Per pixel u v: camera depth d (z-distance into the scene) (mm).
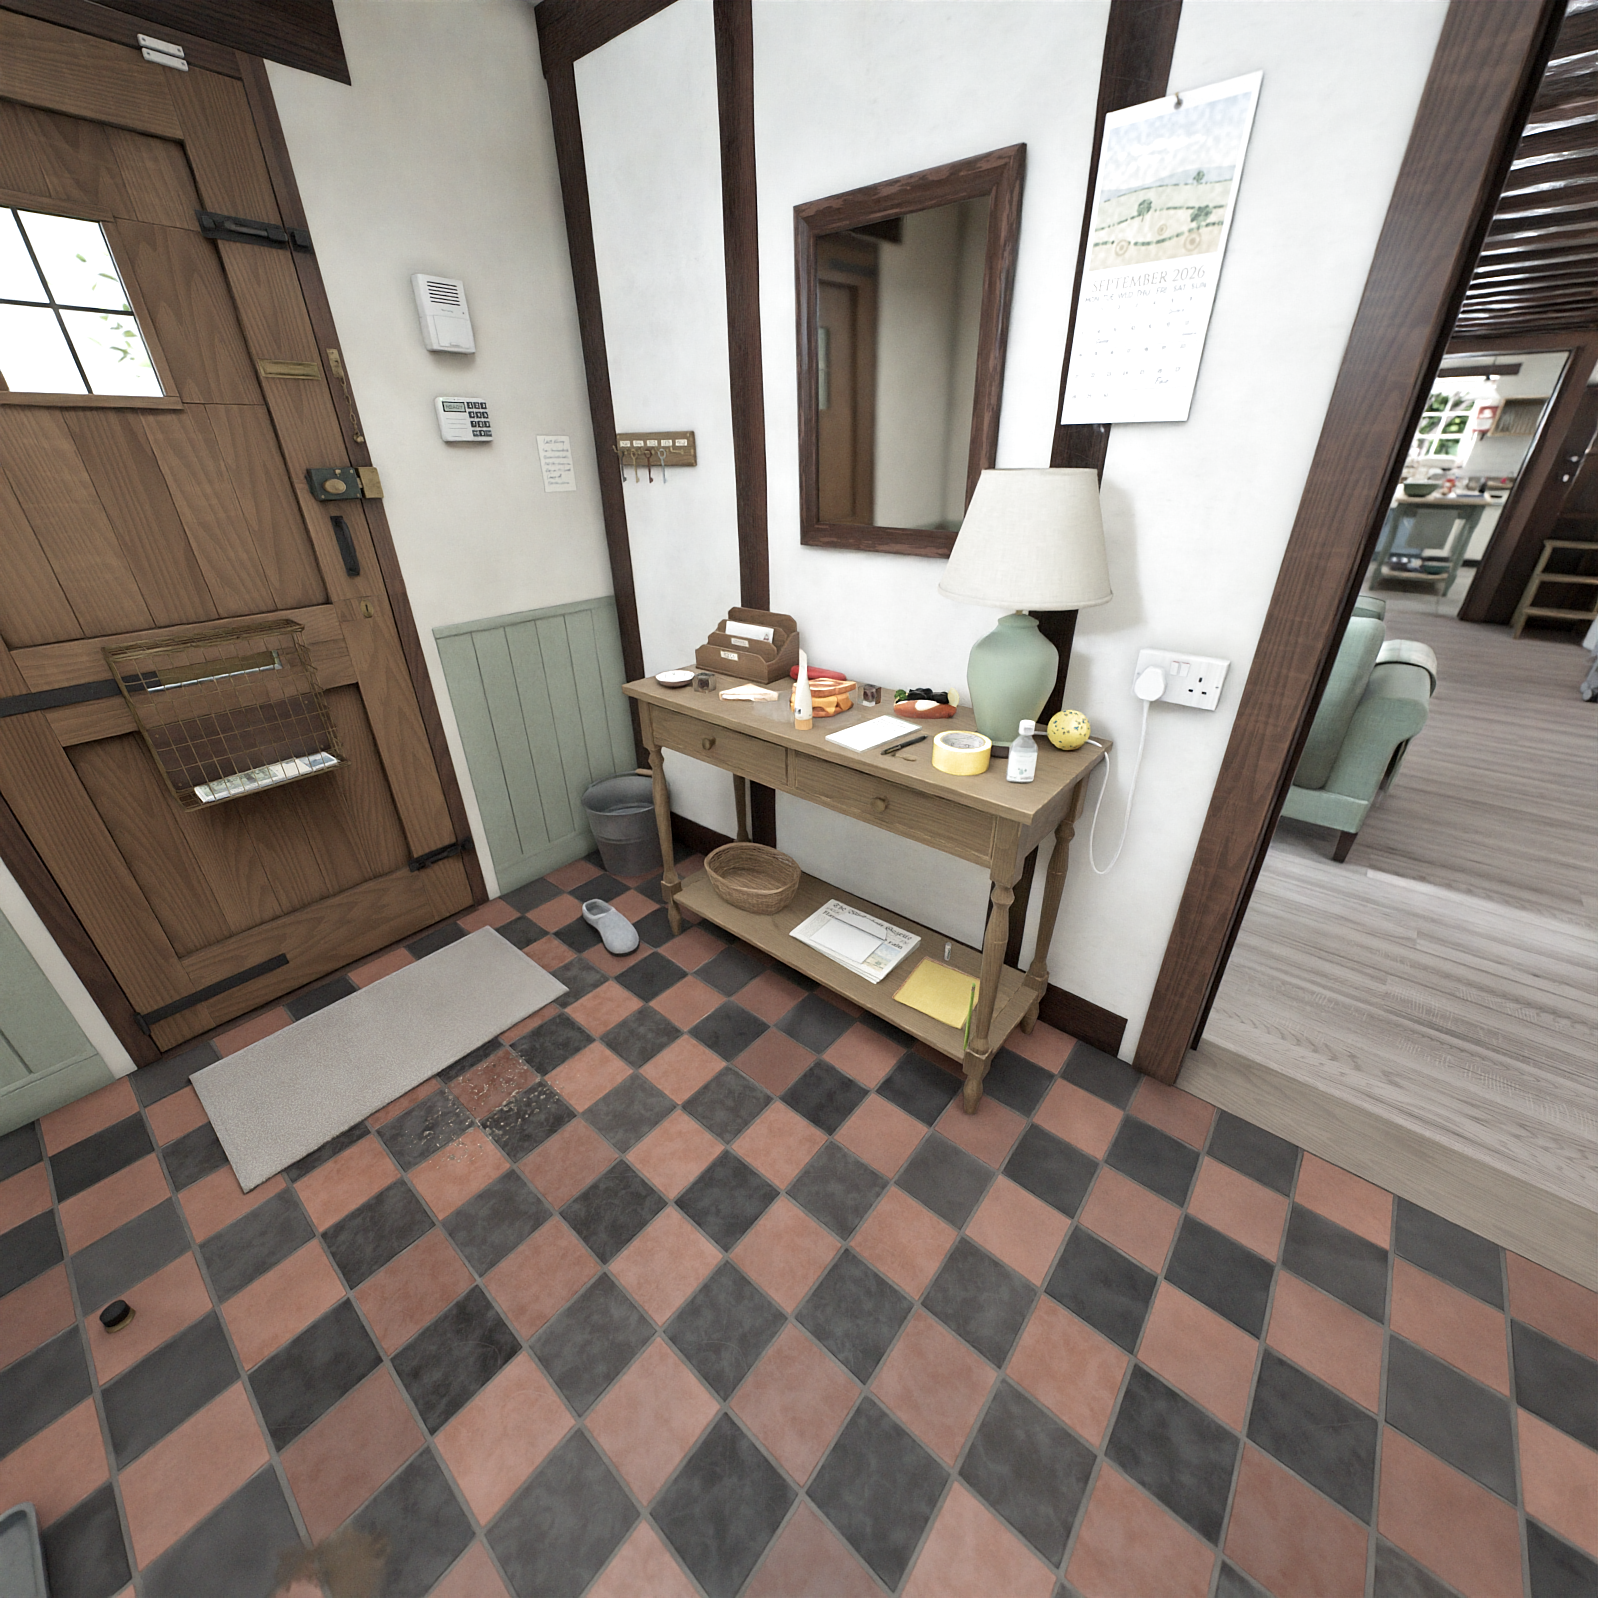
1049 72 1099
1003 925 1299
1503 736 3515
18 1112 1534
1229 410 1106
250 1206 1376
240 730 1644
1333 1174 1417
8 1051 1494
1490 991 1885
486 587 2000
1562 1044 1717
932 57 1194
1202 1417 1065
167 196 1332
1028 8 1088
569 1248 1299
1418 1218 1335
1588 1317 1182
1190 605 1240
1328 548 1077
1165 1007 1544
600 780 2490
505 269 1801
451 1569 928
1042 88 1112
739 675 1803
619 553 2232
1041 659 1228
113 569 1421
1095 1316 1190
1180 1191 1387
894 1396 1092
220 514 1524
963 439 1386
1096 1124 1526
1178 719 1322
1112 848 1504
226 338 1451
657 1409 1080
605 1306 1210
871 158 1316
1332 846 2570
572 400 2036
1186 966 1477
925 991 1662
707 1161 1455
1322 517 1069
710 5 1409
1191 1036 1549
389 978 1958
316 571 1689
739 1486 999
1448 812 2798
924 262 1308
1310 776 2404
